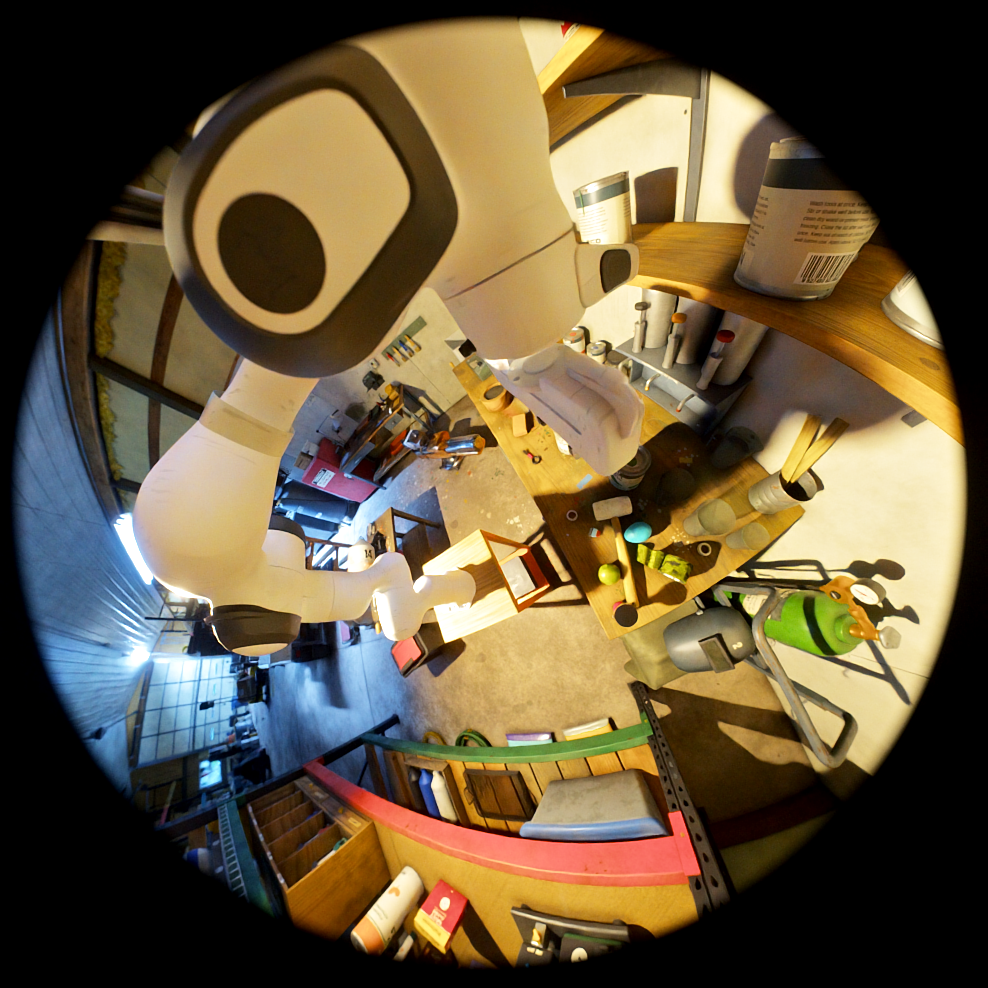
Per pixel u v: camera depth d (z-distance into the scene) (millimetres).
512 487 1798
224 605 123
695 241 147
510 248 54
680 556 411
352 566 1110
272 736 2555
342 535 3231
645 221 236
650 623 629
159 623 3155
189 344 865
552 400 134
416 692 1452
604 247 63
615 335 624
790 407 220
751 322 175
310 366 59
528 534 1561
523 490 1730
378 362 1941
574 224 376
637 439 114
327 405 2053
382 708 1534
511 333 90
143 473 1194
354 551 1170
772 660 173
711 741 472
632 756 444
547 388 127
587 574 522
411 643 1148
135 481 1157
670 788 233
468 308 82
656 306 328
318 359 57
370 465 3004
